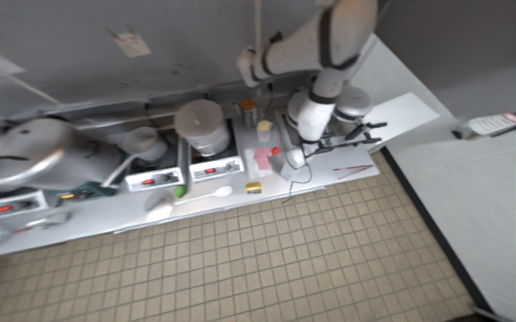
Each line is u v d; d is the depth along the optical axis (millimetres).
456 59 478
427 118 1189
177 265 1434
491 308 1192
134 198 825
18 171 536
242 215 1617
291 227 1557
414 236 1502
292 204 1656
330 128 894
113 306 1317
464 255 1296
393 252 1448
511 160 970
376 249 1461
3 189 717
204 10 536
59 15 476
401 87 1532
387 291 1325
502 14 385
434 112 1213
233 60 725
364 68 1919
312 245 1485
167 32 573
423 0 529
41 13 465
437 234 1463
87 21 502
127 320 1275
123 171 853
